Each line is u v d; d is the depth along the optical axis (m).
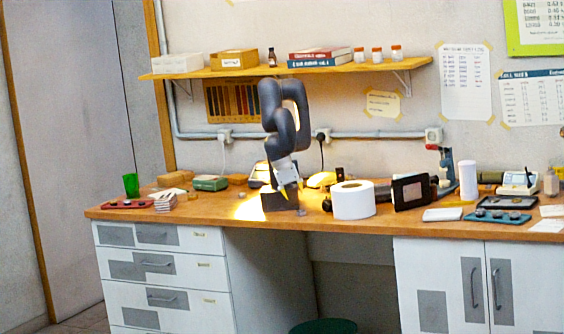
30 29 5.393
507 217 3.493
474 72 3.969
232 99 4.584
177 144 4.821
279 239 4.350
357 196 3.703
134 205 4.316
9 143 5.348
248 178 4.472
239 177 4.484
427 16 4.015
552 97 3.825
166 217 4.105
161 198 4.192
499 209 3.610
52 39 5.536
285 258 4.390
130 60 6.160
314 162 4.452
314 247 4.519
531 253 3.343
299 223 3.778
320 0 4.246
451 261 3.507
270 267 4.295
